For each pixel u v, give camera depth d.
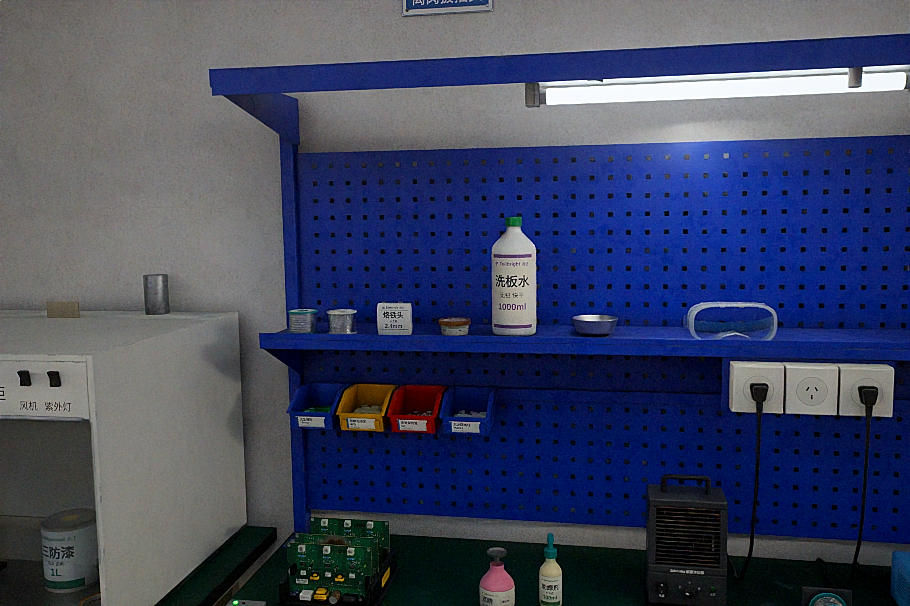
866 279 1.655
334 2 1.833
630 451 1.780
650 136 1.742
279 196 1.908
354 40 1.834
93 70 1.956
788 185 1.661
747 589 1.635
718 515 1.531
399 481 1.885
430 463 1.867
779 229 1.673
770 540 1.793
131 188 1.973
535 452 1.819
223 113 1.910
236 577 1.769
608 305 1.799
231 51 1.889
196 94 1.916
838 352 1.454
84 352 1.410
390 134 1.844
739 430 1.778
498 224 1.776
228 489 1.885
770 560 1.765
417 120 1.829
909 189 1.664
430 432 1.718
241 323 1.962
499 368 1.812
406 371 1.852
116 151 1.969
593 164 1.725
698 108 1.719
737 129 1.709
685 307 1.725
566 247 1.755
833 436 1.701
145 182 1.965
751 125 1.704
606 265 1.744
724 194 1.729
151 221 1.974
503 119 1.794
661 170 1.702
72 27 1.953
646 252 1.771
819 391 1.434
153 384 1.568
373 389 1.857
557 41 1.755
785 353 1.471
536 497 1.830
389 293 1.839
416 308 1.831
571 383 1.787
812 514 1.726
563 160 1.736
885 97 1.653
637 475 1.784
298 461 1.906
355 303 1.856
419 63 1.371
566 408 1.795
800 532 1.735
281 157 1.830
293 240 1.847
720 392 1.732
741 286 1.744
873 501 1.701
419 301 1.828
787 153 1.697
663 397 1.747
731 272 1.700
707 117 1.717
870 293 1.656
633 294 1.741
